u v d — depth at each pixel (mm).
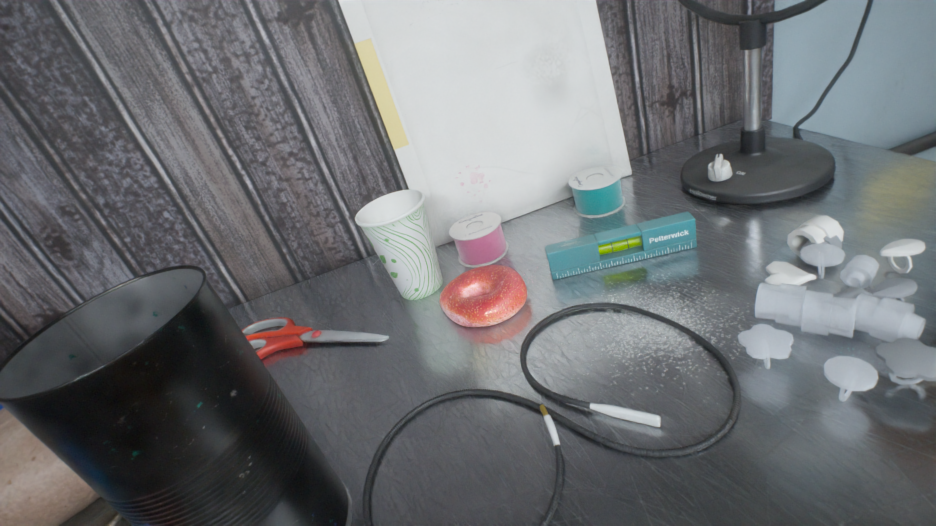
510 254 582
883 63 779
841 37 741
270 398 281
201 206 631
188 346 232
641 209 585
